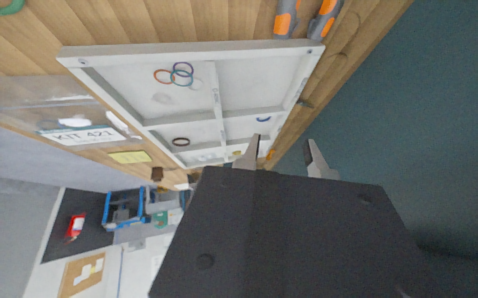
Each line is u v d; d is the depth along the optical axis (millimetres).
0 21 134
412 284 55
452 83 172
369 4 179
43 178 2074
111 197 3433
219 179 83
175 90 232
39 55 162
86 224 2708
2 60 160
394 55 215
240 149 505
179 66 198
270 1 158
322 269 57
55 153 1596
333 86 305
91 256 2635
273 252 57
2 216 1760
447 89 177
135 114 251
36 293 1870
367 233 68
